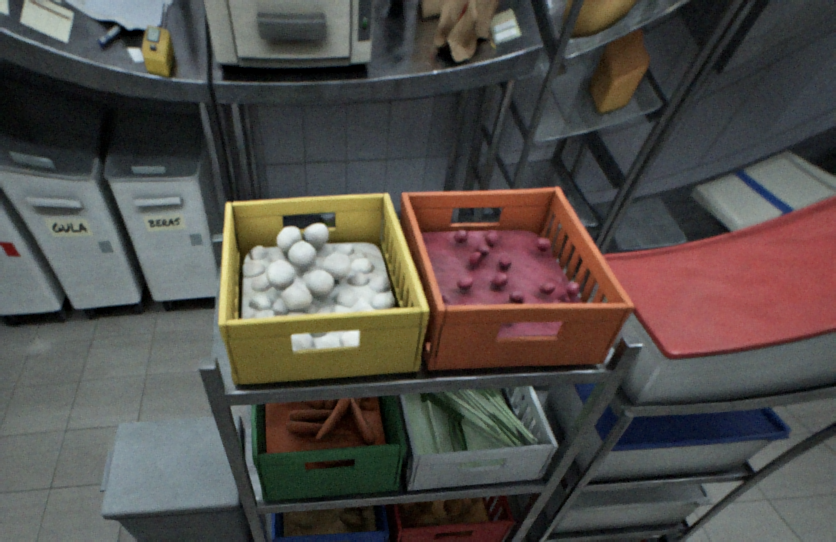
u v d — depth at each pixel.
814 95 2.486
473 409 1.180
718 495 1.777
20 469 1.854
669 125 1.851
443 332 0.789
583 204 2.087
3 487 1.811
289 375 0.834
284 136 2.184
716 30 1.667
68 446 1.910
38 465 1.863
